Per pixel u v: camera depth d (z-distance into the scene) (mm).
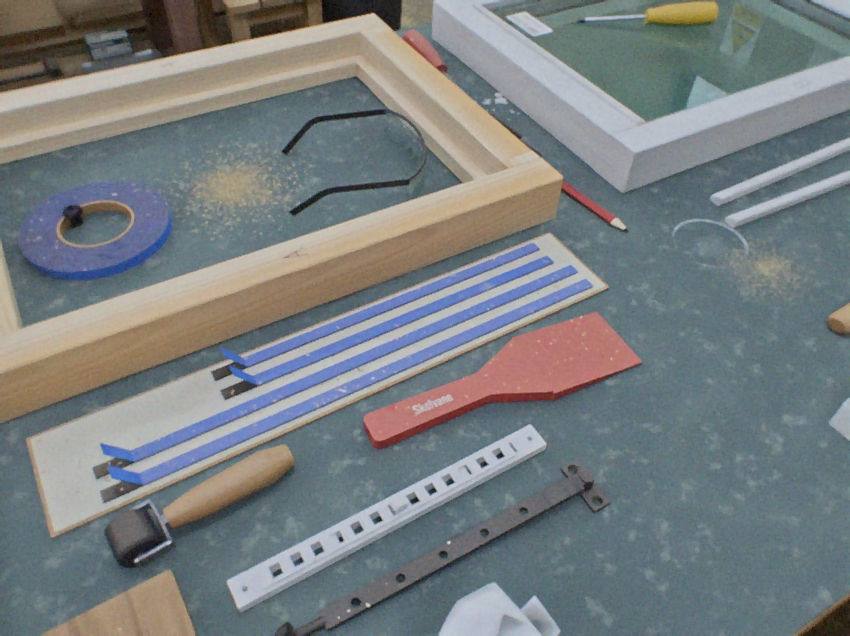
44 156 852
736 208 822
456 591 505
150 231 745
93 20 2475
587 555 527
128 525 498
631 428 606
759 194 842
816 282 739
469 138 818
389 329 668
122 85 863
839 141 927
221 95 921
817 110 938
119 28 2357
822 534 544
